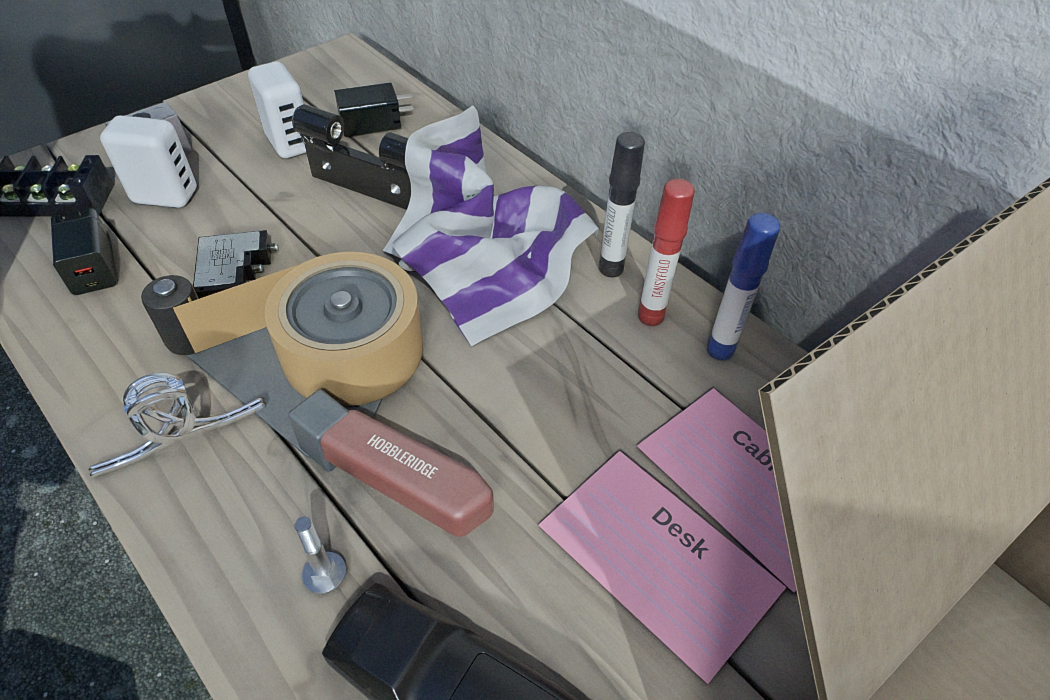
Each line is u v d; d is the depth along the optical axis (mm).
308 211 647
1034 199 223
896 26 427
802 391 181
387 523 463
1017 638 420
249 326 546
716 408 521
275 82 645
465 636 399
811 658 214
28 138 858
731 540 461
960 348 217
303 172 681
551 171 742
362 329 499
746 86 521
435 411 517
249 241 597
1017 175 418
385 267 530
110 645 1193
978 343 222
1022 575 437
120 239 638
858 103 466
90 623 1214
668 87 574
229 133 715
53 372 531
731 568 447
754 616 429
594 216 651
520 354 551
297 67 792
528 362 546
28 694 1147
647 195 653
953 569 243
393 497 448
